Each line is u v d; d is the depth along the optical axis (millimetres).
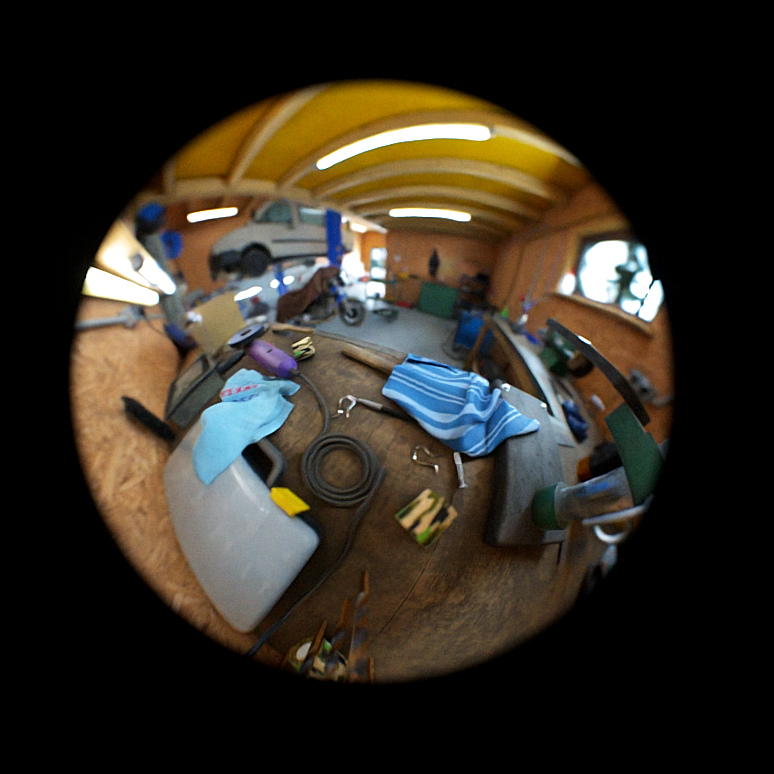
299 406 238
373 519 119
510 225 604
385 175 447
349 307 2197
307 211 1846
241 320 514
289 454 173
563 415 185
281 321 2257
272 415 209
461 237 1830
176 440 116
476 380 240
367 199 978
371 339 2182
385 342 2120
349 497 129
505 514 75
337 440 184
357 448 177
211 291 2061
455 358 1892
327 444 185
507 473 114
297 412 228
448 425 183
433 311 3337
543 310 613
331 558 76
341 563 73
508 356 584
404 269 3142
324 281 1680
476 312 1488
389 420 224
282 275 3796
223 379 284
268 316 3728
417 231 2213
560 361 305
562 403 208
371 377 296
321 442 181
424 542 70
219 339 427
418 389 250
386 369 289
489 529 77
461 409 199
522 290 944
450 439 169
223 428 117
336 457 178
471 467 157
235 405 164
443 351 2012
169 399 131
